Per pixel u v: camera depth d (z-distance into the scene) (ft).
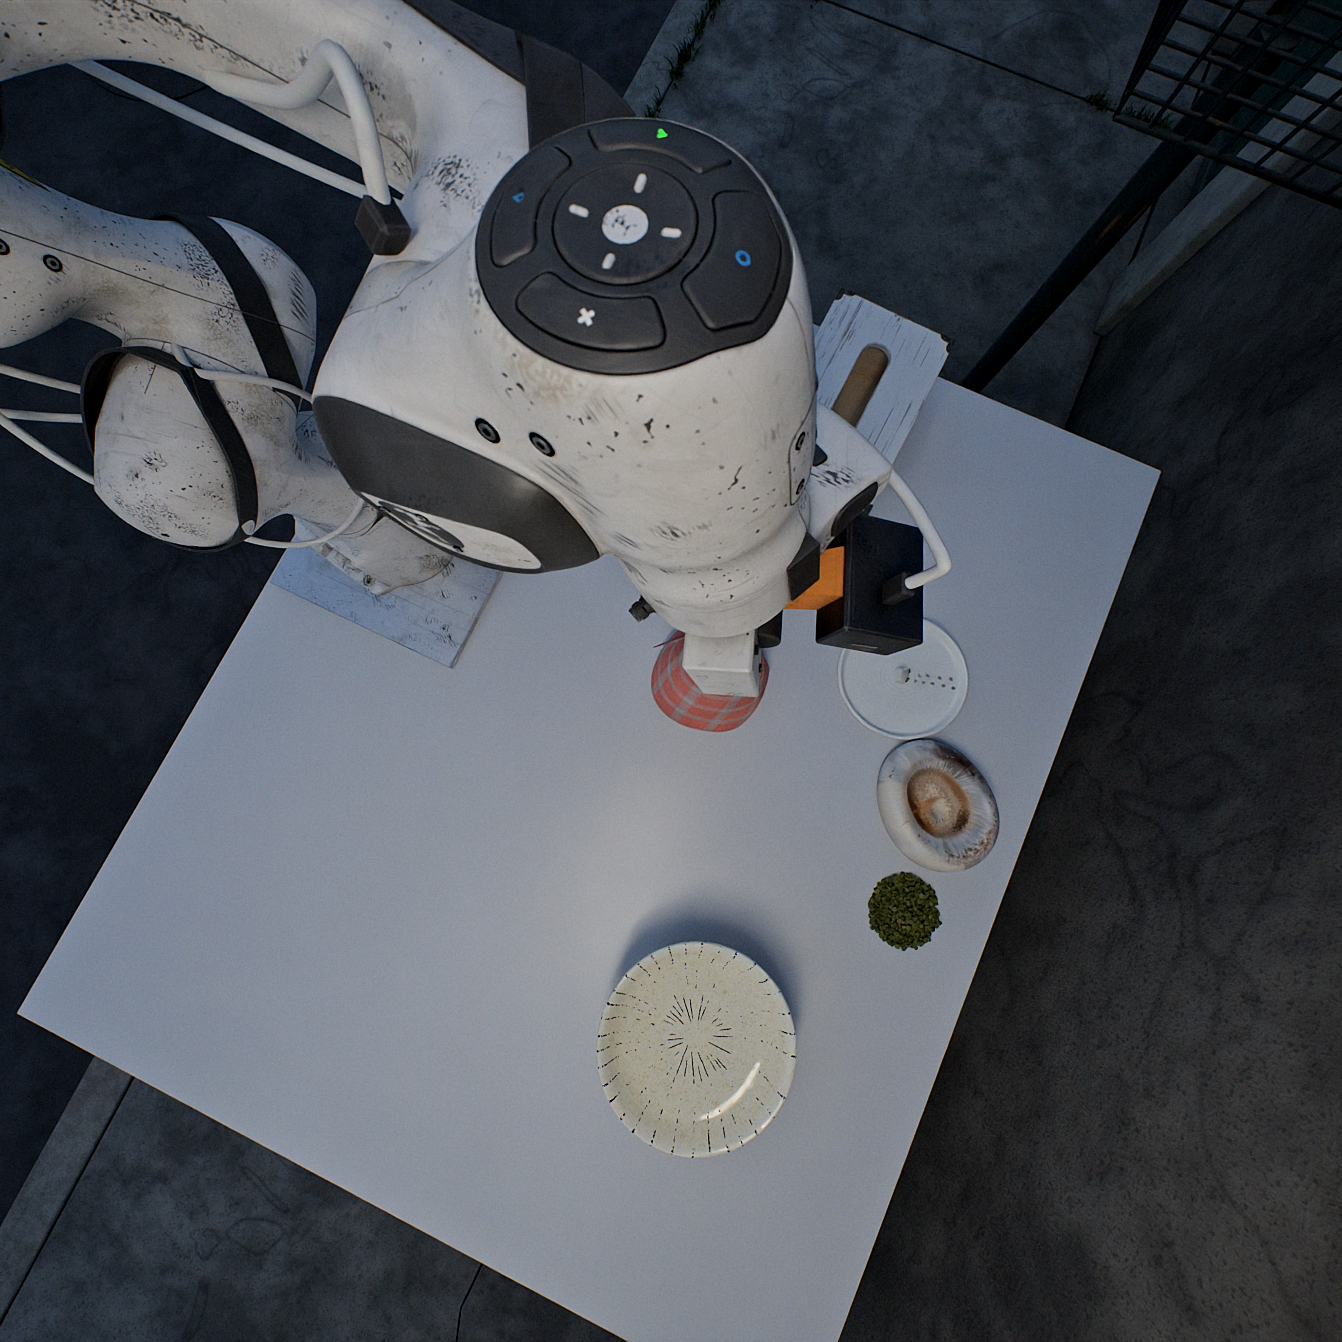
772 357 0.422
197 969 2.338
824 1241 2.213
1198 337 4.118
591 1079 2.288
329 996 2.326
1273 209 3.934
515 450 0.526
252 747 2.459
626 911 2.374
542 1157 2.249
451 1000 2.325
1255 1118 1.883
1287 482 2.850
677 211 0.399
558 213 0.401
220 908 2.370
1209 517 3.249
